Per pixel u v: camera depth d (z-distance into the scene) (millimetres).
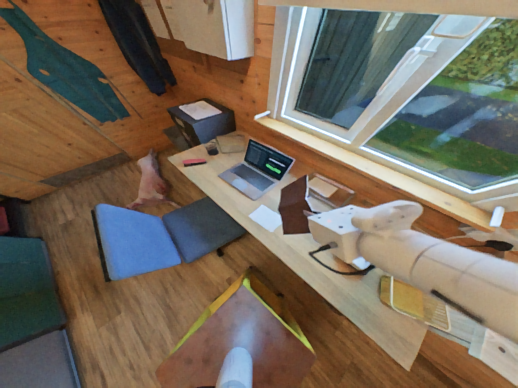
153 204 1523
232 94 1003
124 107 1482
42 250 1226
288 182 910
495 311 100
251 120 1069
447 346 540
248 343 498
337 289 582
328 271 619
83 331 983
